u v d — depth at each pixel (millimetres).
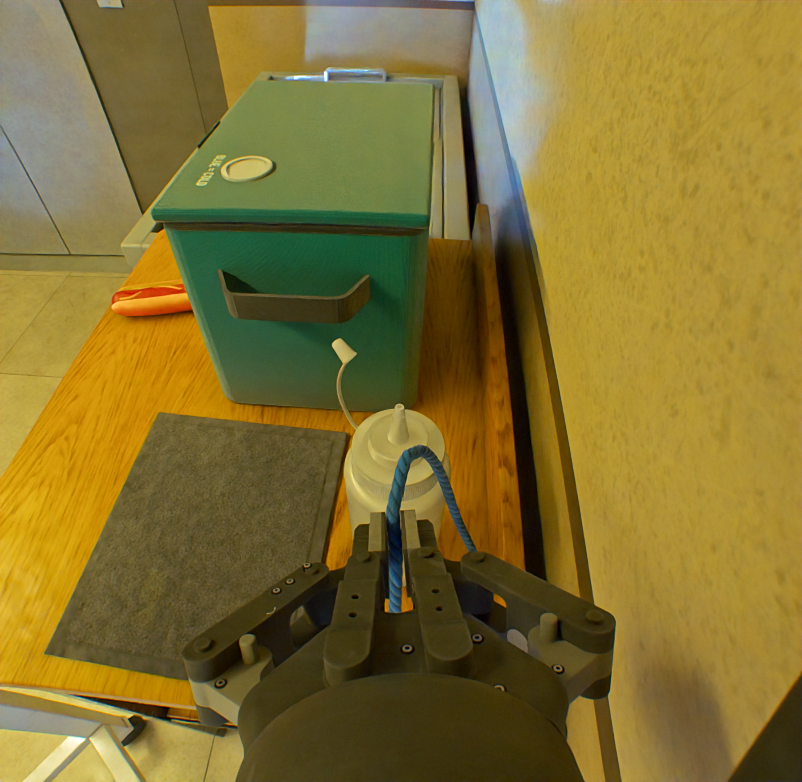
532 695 114
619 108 272
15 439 1553
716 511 167
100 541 418
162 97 1554
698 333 187
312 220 352
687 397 193
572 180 362
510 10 677
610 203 285
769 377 145
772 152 147
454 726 80
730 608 154
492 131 821
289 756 80
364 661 119
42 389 1696
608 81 290
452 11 1332
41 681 348
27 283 2098
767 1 153
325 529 434
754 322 153
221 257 381
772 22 150
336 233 359
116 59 1469
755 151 155
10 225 2116
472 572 169
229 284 401
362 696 87
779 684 131
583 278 331
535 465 432
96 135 1649
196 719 759
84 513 439
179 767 1004
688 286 196
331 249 370
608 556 259
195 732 1048
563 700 114
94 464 474
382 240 361
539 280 455
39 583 395
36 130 1777
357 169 391
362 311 415
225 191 368
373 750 75
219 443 490
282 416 518
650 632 205
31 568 403
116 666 353
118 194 1827
